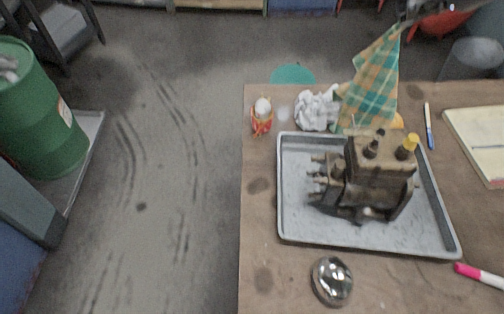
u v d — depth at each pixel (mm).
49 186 1805
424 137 788
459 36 2528
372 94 708
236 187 1817
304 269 599
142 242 1625
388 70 671
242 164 737
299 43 2613
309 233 639
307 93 835
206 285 1506
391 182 558
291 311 558
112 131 2045
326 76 2383
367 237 638
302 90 885
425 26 2320
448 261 618
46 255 1589
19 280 1429
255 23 2768
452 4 484
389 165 523
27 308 1465
